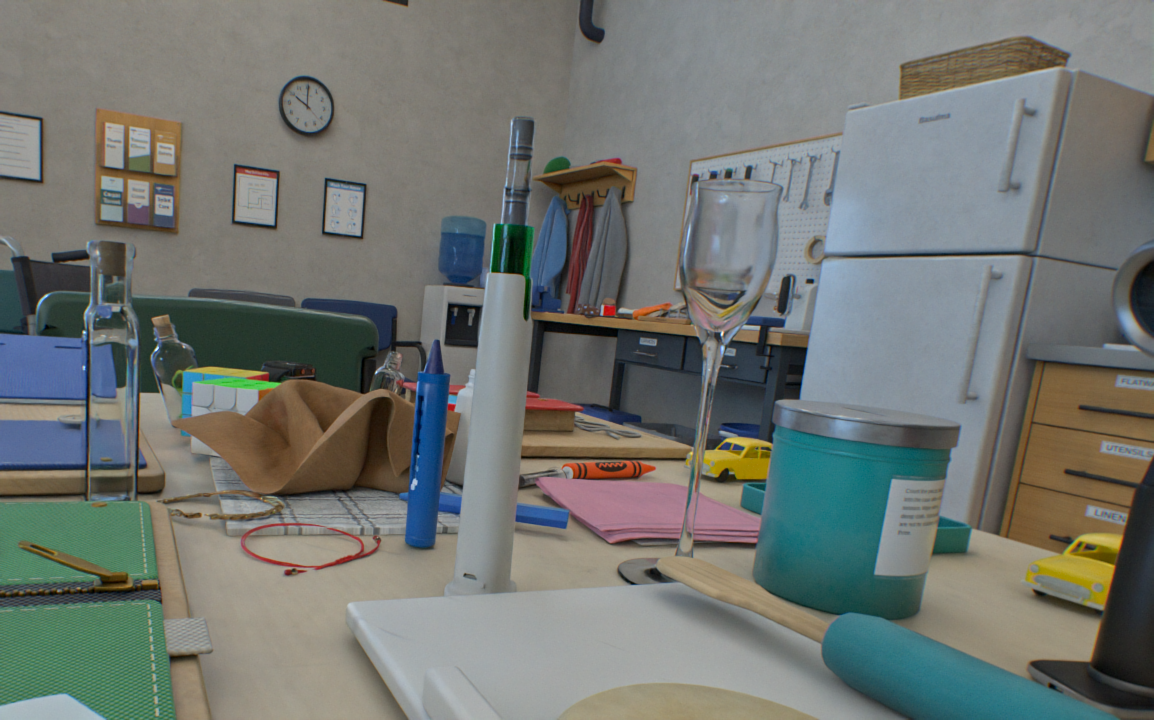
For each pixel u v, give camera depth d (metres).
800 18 3.425
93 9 3.955
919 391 2.188
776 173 3.506
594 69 4.818
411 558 0.434
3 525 0.372
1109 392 1.874
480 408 0.360
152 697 0.232
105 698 0.229
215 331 1.384
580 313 3.932
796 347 2.742
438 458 0.443
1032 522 2.023
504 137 4.955
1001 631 0.404
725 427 3.092
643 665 0.292
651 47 4.331
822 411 0.405
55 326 1.289
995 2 2.689
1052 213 1.966
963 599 0.450
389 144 4.676
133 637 0.269
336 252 4.673
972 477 2.056
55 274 1.911
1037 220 1.949
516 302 0.351
